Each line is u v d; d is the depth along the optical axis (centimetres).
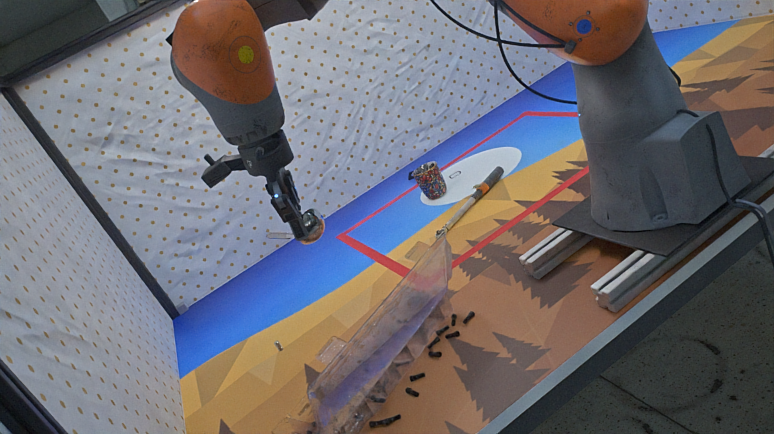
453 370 100.1
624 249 106.6
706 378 167.7
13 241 99.5
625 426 166.8
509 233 132.8
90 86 174.4
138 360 125.3
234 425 118.2
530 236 127.1
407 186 194.9
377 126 209.4
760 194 100.6
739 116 128.8
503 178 161.9
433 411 93.5
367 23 202.1
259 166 88.6
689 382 169.3
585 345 90.2
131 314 144.8
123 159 180.9
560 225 115.3
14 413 62.9
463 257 133.3
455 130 221.0
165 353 152.8
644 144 95.6
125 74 177.3
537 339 96.6
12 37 527.3
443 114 218.1
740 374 163.5
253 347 145.0
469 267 128.1
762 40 158.9
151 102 181.2
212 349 155.9
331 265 166.9
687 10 195.3
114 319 127.7
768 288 185.6
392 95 209.6
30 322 85.2
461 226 148.1
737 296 188.9
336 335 130.2
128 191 182.8
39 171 148.4
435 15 210.7
